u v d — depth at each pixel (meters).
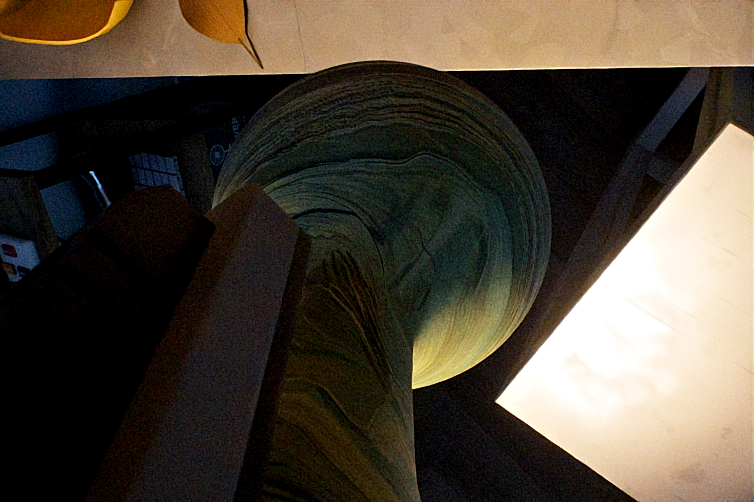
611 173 1.262
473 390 1.686
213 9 0.420
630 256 0.425
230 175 0.136
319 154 0.122
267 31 0.421
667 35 0.313
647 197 1.249
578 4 0.325
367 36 0.389
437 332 0.123
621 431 0.490
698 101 1.132
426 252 0.118
